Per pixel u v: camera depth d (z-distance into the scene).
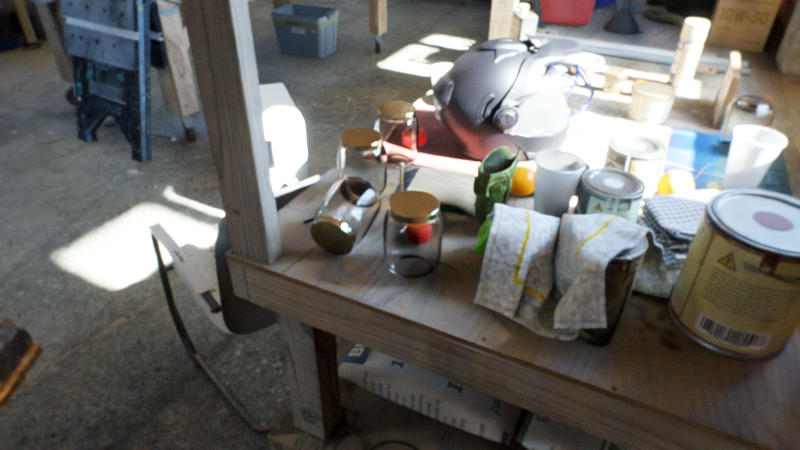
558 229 0.907
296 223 1.073
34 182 3.163
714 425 0.703
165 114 4.001
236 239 0.967
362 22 6.247
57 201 2.996
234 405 1.882
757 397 0.740
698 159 1.320
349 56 5.197
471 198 1.129
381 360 1.353
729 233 0.728
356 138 1.082
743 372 0.776
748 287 0.735
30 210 2.918
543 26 2.281
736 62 1.488
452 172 1.202
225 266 1.486
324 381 1.188
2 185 3.130
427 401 1.287
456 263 0.974
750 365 0.787
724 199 0.803
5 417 1.856
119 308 2.304
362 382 1.357
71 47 3.330
